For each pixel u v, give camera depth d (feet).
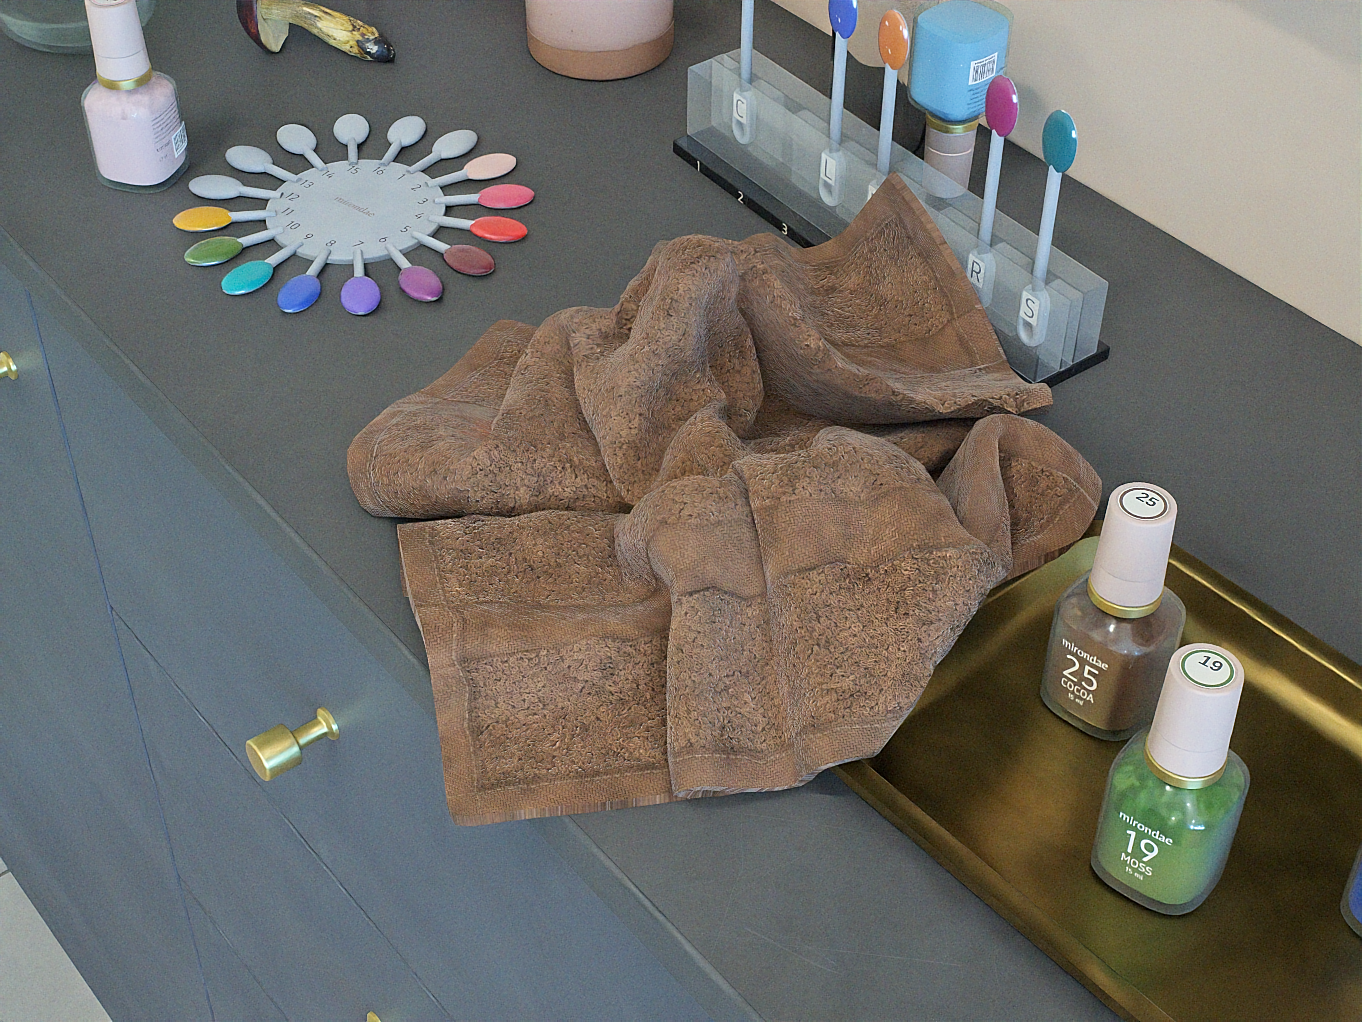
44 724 3.751
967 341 2.277
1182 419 2.244
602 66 2.761
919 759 1.857
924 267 2.309
